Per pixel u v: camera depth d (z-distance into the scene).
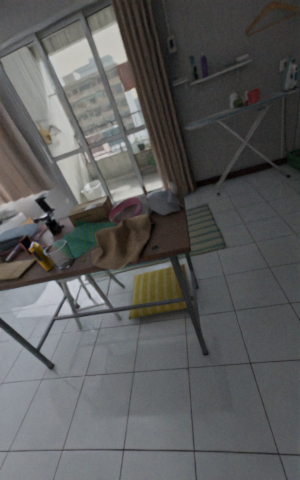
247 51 2.099
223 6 1.947
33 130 2.672
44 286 2.105
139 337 1.306
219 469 0.772
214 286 1.444
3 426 1.136
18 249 1.055
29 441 1.039
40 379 1.285
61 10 2.039
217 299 1.352
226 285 1.419
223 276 1.490
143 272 1.803
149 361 1.164
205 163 2.731
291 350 0.994
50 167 2.905
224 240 1.809
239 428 0.838
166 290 1.426
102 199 1.118
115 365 1.206
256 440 0.800
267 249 1.565
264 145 2.560
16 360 1.461
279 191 2.169
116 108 2.520
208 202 2.459
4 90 2.434
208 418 0.890
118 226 0.787
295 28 1.996
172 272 1.561
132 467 0.847
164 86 2.276
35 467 0.951
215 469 0.775
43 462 0.955
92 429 0.991
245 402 0.895
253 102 2.024
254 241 1.680
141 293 1.482
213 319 1.248
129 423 0.963
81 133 2.665
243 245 1.683
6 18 2.101
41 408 1.144
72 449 0.957
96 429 0.986
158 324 1.339
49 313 1.751
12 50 2.249
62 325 1.593
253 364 0.996
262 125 2.443
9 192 2.968
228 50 2.104
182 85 2.284
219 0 1.928
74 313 1.444
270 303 1.215
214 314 1.272
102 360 1.257
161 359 1.152
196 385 1.000
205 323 1.243
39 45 2.207
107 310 1.325
